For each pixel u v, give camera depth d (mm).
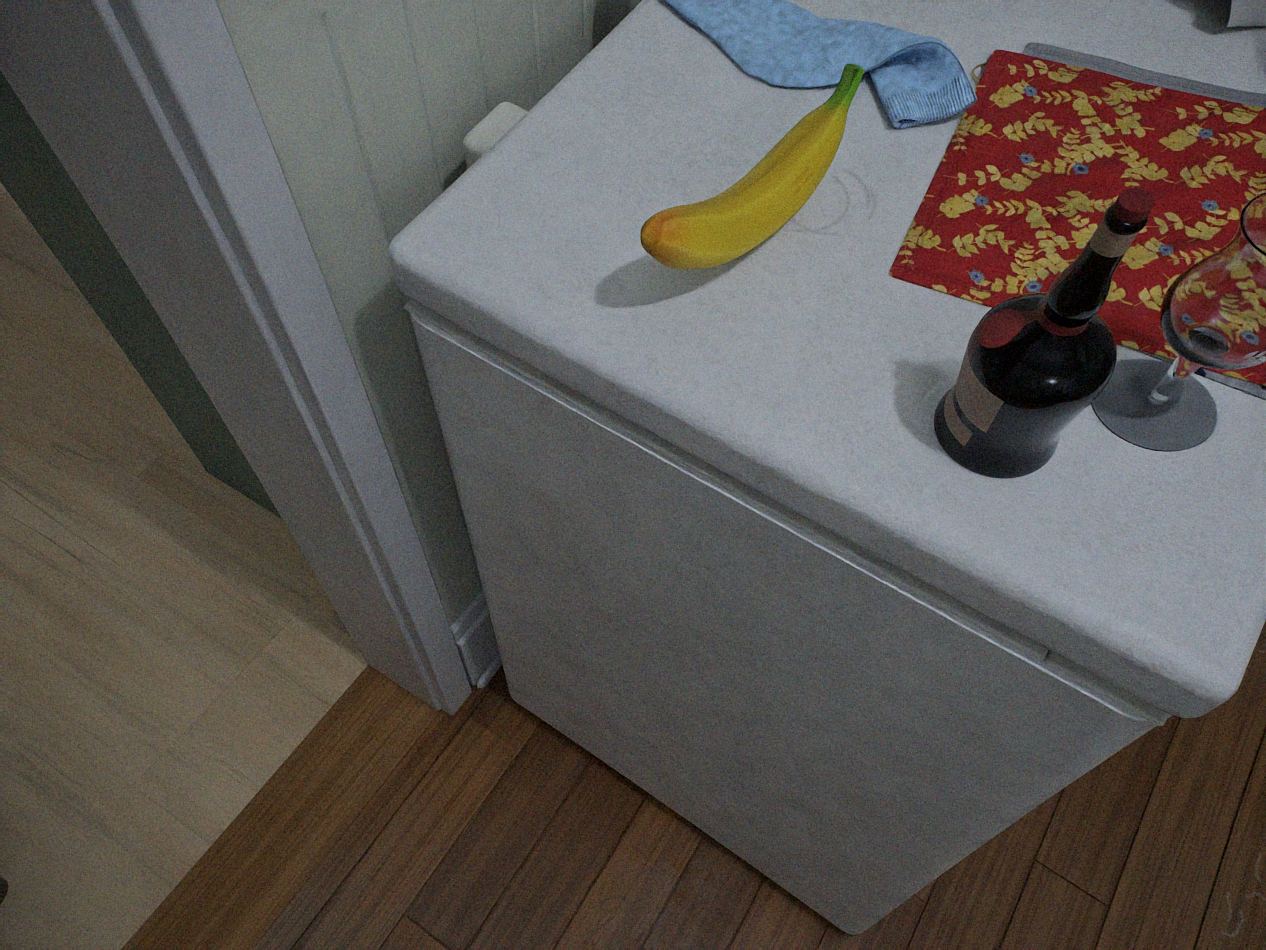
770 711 807
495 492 802
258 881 1219
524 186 641
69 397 1581
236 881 1219
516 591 959
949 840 786
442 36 680
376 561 958
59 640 1378
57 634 1382
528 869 1229
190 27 499
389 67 650
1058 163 647
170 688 1343
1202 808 1286
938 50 661
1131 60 701
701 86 691
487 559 938
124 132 559
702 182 645
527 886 1220
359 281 725
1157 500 525
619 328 582
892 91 669
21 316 1660
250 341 690
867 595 586
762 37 705
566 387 630
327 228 670
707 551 662
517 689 1240
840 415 551
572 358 581
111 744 1306
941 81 667
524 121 673
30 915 1210
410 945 1188
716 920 1204
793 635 681
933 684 619
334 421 751
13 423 1555
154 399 1582
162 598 1409
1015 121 666
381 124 668
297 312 656
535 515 790
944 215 626
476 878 1224
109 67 515
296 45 581
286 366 703
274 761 1294
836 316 588
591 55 708
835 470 533
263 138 566
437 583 1108
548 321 585
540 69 796
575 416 629
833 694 714
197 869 1229
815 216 630
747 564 643
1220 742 1329
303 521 979
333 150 642
